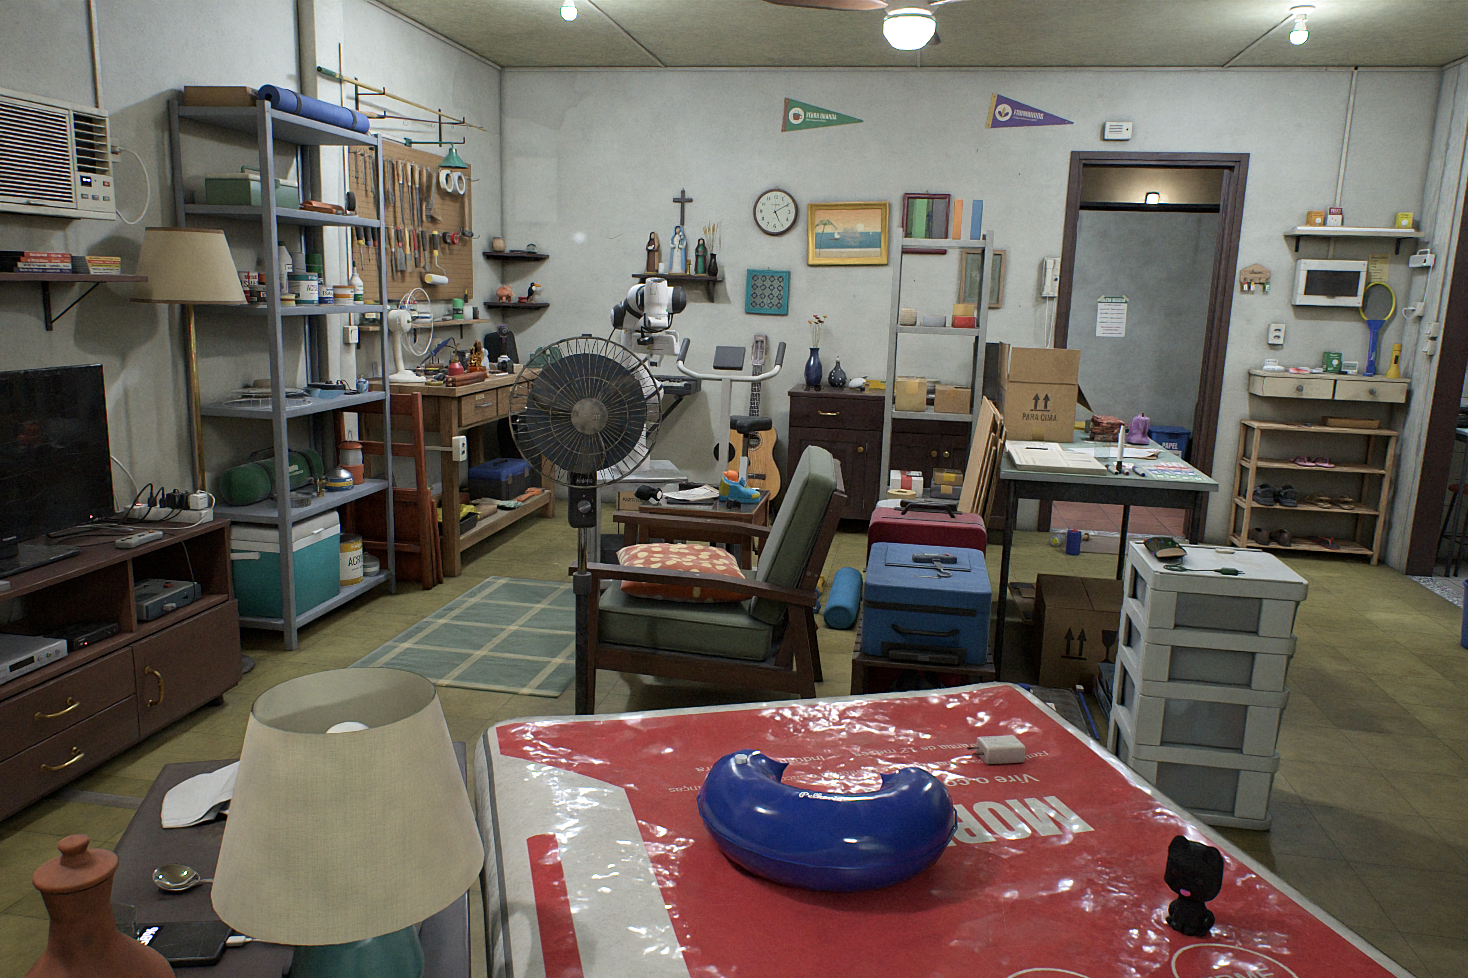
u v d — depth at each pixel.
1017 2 4.492
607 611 3.060
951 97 5.849
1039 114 5.785
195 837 1.448
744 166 6.108
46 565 2.721
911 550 3.225
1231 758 2.754
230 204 3.596
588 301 6.413
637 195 6.244
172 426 3.675
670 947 1.057
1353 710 3.622
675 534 3.801
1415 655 4.214
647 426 6.495
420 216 5.236
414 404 4.438
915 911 1.146
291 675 3.624
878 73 5.891
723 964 1.043
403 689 1.080
